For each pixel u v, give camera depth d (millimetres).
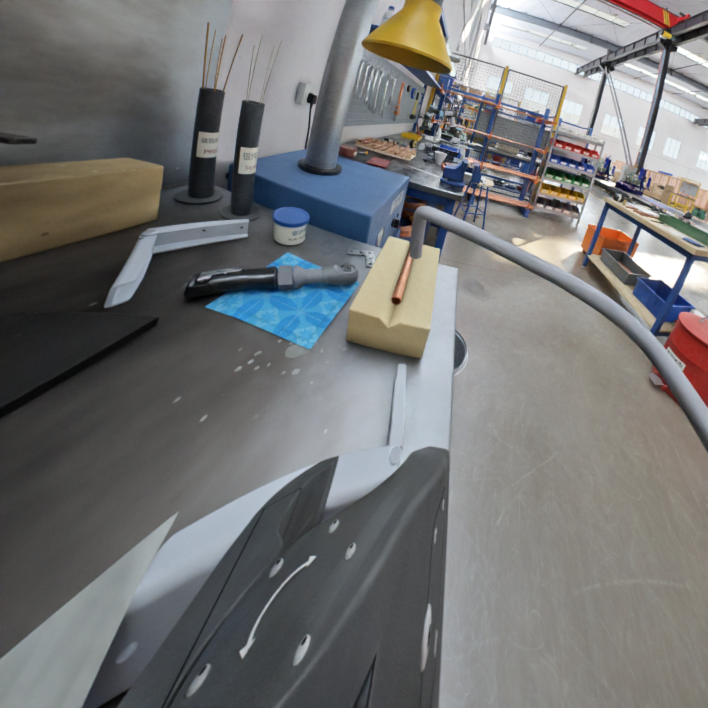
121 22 344
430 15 575
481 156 4003
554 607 516
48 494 158
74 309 235
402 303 337
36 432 176
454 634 469
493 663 465
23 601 138
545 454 703
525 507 595
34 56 305
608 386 1017
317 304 334
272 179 574
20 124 310
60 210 282
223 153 588
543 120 4023
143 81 376
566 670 484
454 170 1273
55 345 205
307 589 73
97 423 178
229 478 163
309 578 75
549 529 580
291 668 63
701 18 9729
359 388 233
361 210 596
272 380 211
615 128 26612
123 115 367
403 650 78
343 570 75
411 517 86
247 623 72
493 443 701
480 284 1769
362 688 69
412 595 82
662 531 649
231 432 178
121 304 242
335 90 718
